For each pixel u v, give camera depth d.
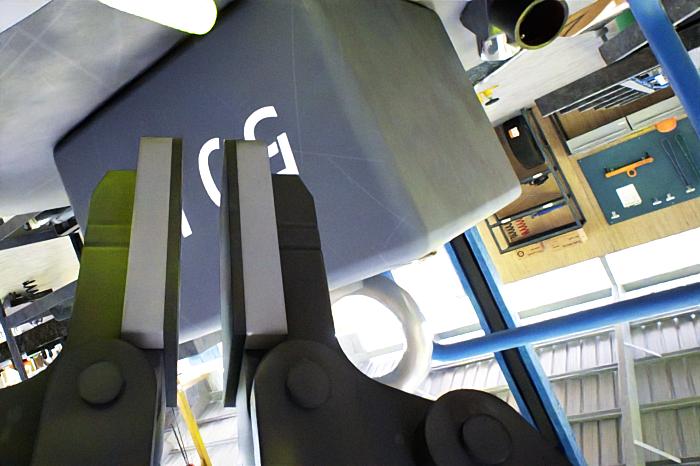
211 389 14.181
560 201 8.479
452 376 9.570
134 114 0.348
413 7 0.391
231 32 0.300
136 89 0.345
